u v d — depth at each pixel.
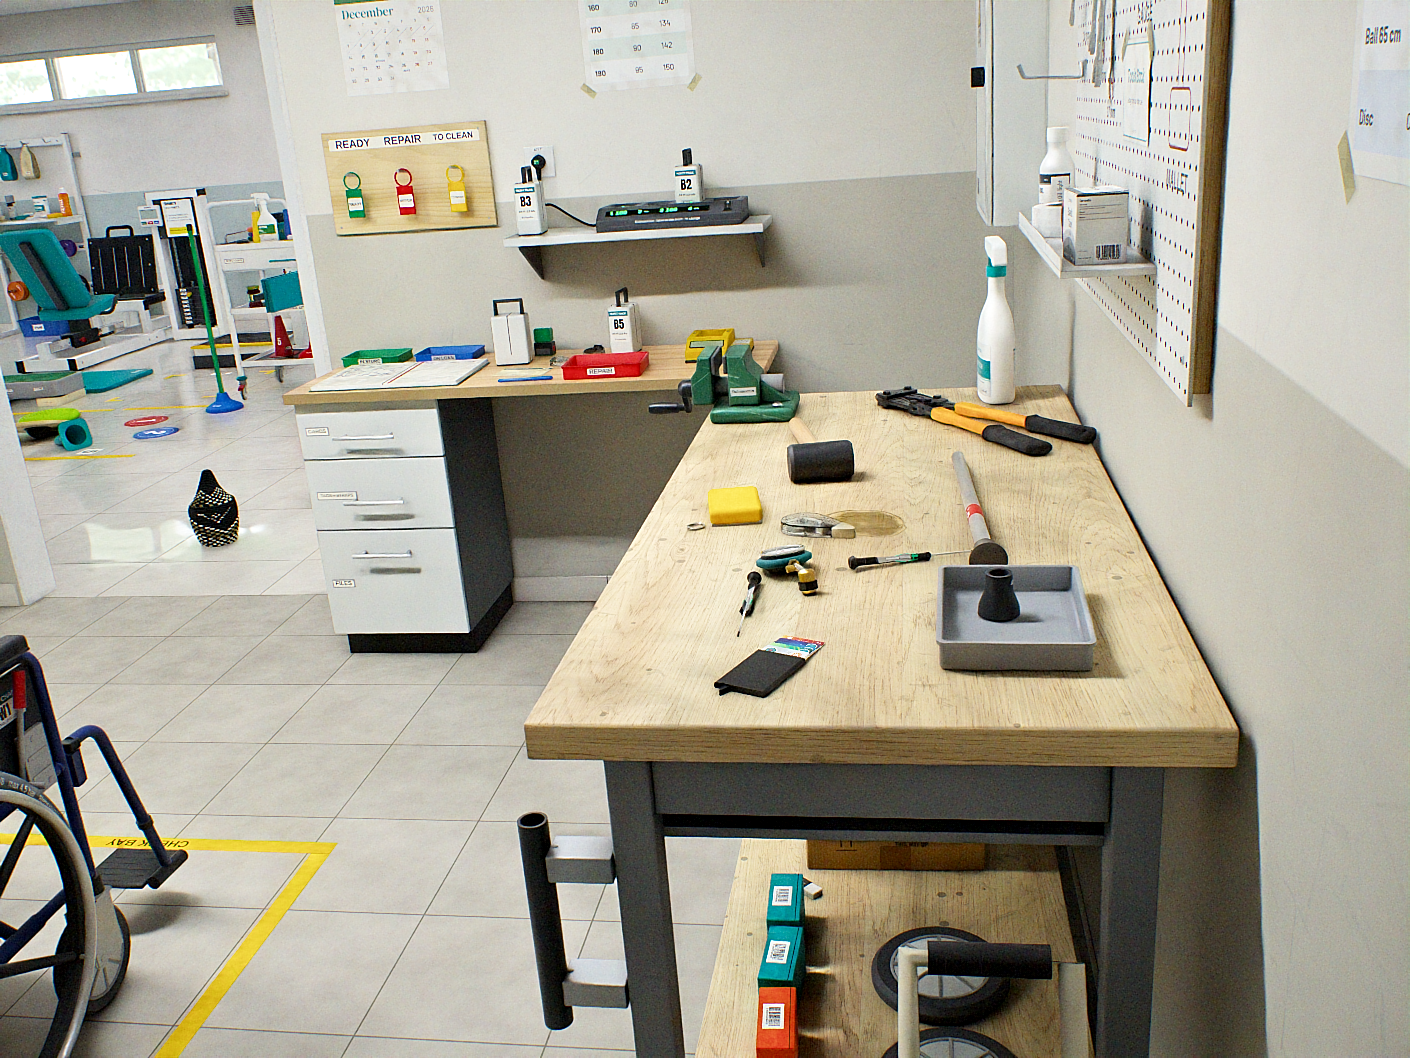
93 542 4.835
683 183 3.263
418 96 3.460
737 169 3.393
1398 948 0.737
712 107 3.350
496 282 3.599
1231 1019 1.141
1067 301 2.237
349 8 3.408
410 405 3.285
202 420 6.797
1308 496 0.892
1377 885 0.770
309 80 3.491
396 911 2.419
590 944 2.280
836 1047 1.644
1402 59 0.702
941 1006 1.666
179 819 2.807
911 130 3.292
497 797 2.798
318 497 3.413
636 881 1.245
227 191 10.071
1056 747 1.076
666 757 1.138
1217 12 1.077
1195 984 1.290
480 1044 2.053
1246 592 1.065
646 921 1.259
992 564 1.394
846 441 1.789
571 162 3.455
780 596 1.397
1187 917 1.324
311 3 3.421
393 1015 2.136
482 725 3.135
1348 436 0.807
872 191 3.358
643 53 3.331
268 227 6.960
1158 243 1.298
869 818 1.257
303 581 4.238
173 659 3.681
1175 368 1.227
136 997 2.229
